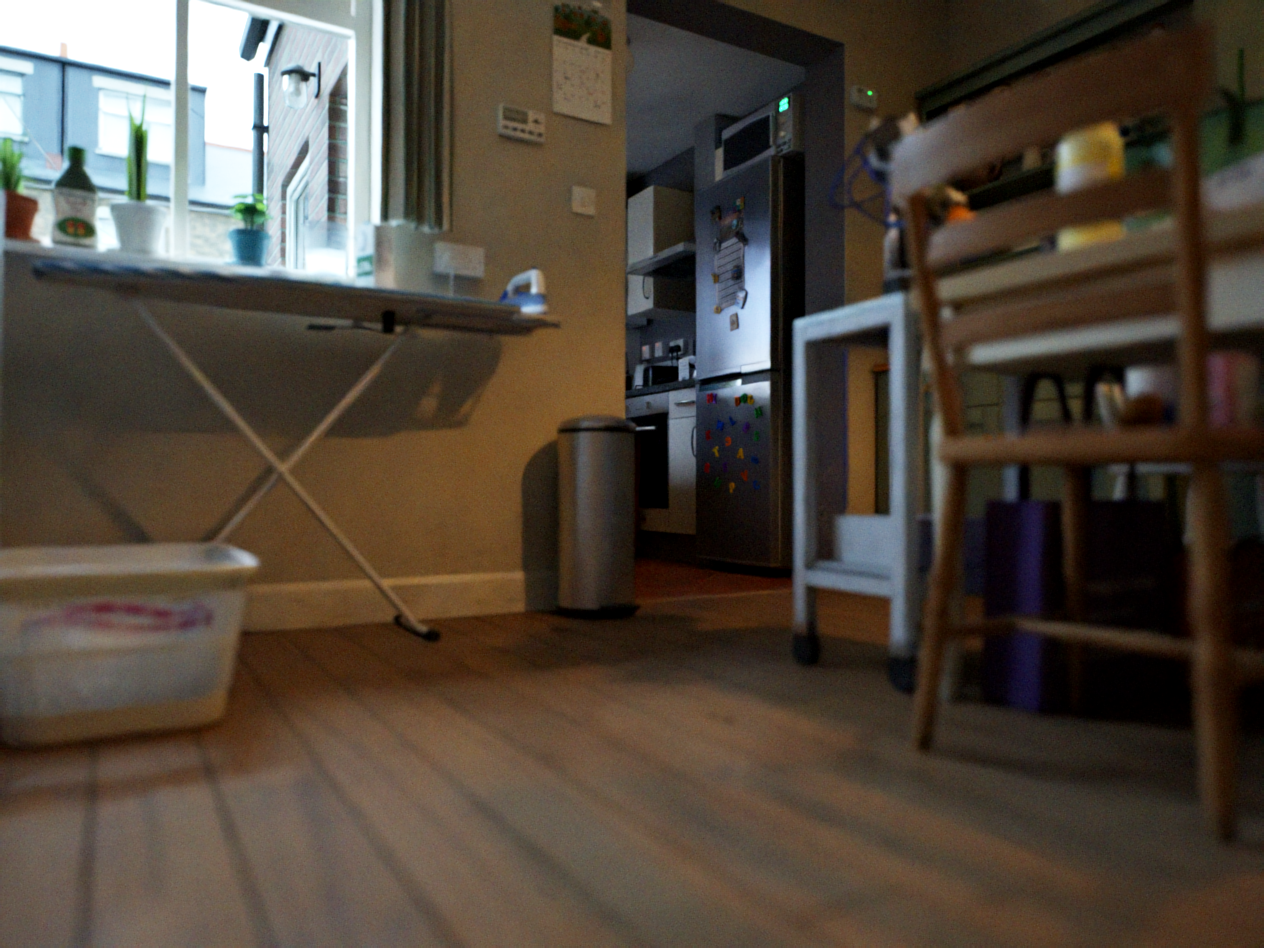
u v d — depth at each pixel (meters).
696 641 2.201
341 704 1.558
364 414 2.499
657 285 5.192
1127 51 0.994
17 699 1.333
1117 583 1.570
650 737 1.357
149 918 0.786
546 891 0.840
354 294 2.100
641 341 5.886
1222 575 0.989
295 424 2.407
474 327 2.503
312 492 2.426
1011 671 1.545
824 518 3.510
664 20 3.271
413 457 2.568
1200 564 1.000
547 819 1.022
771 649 2.095
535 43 2.780
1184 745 1.321
